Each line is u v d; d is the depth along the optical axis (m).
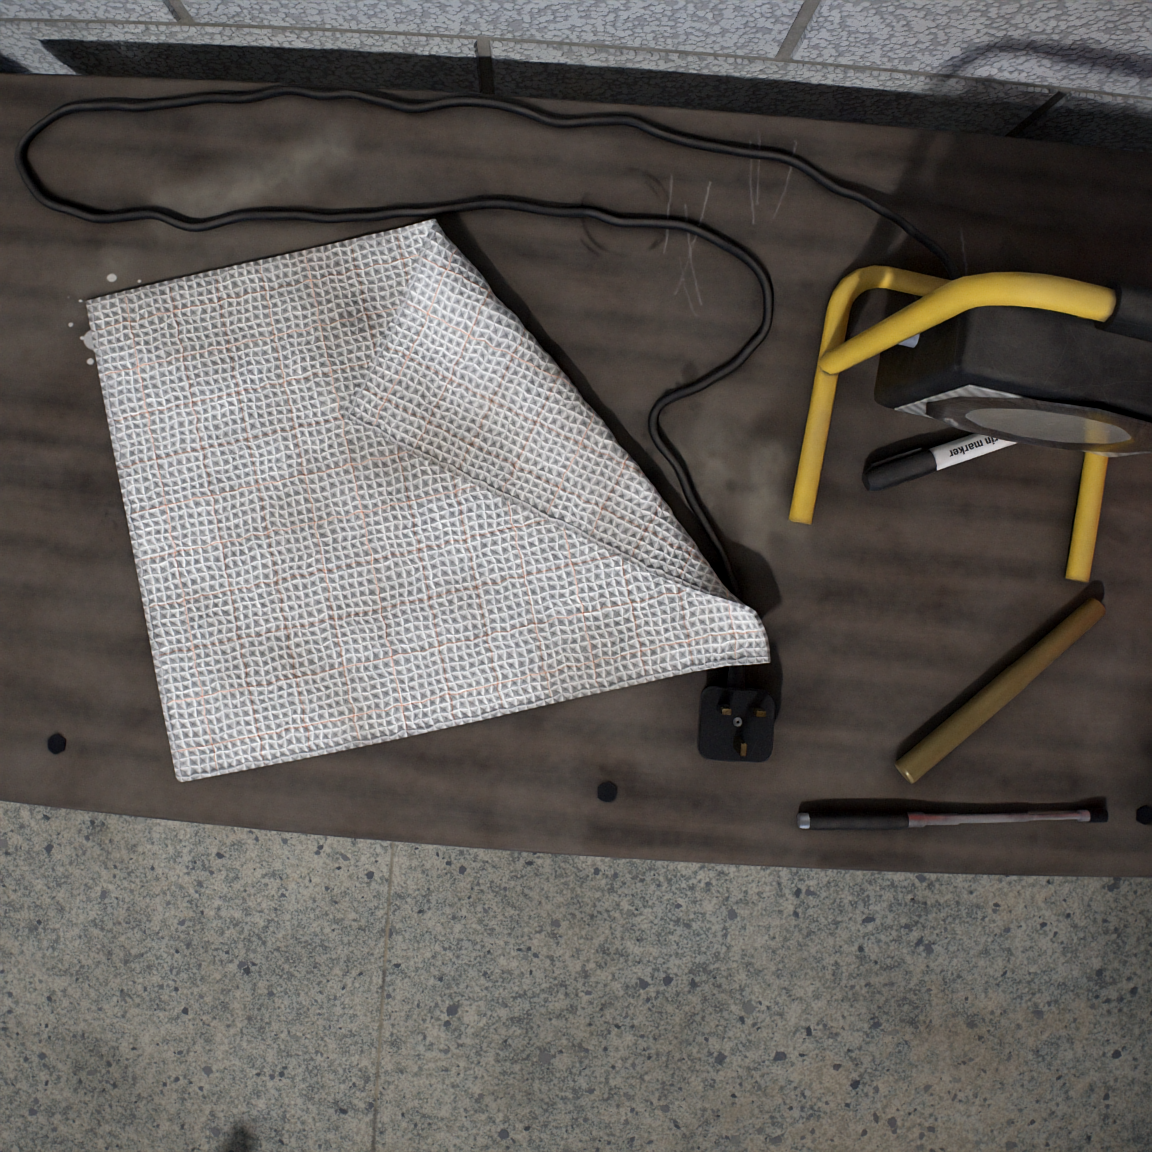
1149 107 0.721
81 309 0.673
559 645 0.648
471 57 0.742
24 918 1.511
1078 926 1.513
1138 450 0.545
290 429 0.661
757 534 0.659
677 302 0.674
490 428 0.658
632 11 0.656
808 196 0.681
